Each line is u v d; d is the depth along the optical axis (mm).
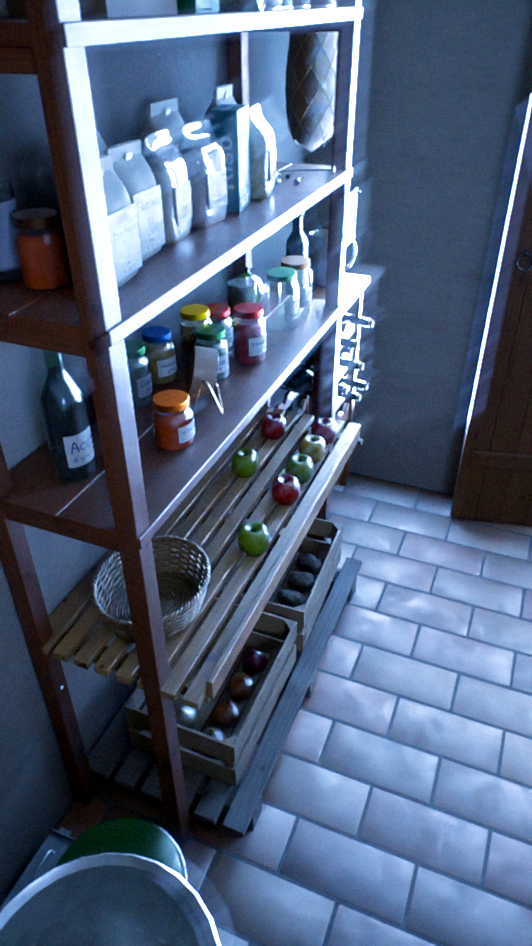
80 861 423
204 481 1850
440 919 1508
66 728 1540
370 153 2204
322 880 1577
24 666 1415
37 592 1322
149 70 1367
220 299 1906
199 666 1962
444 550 2511
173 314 1676
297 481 1745
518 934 1483
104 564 1455
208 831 1671
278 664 1790
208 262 1093
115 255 958
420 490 2819
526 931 1487
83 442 1162
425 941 1474
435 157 2138
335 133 1629
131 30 778
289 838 1657
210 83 1599
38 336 925
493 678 2039
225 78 1660
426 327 2449
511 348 2223
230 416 1384
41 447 1293
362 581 2381
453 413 2590
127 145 1029
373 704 1967
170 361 1473
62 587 1483
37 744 1529
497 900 1539
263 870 1597
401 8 1961
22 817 1536
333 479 1864
